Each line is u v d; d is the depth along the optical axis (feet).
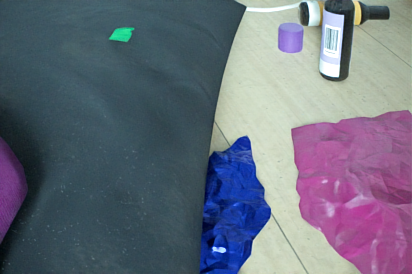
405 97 1.350
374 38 1.652
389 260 0.874
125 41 1.017
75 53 0.984
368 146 1.148
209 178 1.067
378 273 0.860
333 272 0.887
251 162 1.097
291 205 1.032
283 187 1.077
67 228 0.713
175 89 0.997
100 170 0.789
